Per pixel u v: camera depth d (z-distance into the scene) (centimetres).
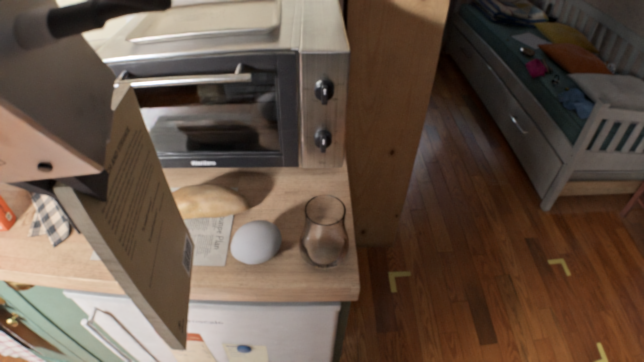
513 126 211.5
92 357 92.2
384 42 97.6
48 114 9.2
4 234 55.1
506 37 228.3
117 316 59.3
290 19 60.9
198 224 59.0
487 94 245.1
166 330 28.4
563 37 215.0
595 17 221.0
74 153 10.7
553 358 121.8
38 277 50.5
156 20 62.6
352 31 95.3
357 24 93.9
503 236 168.5
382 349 129.4
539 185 184.2
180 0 68.0
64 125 10.0
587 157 154.5
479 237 168.3
